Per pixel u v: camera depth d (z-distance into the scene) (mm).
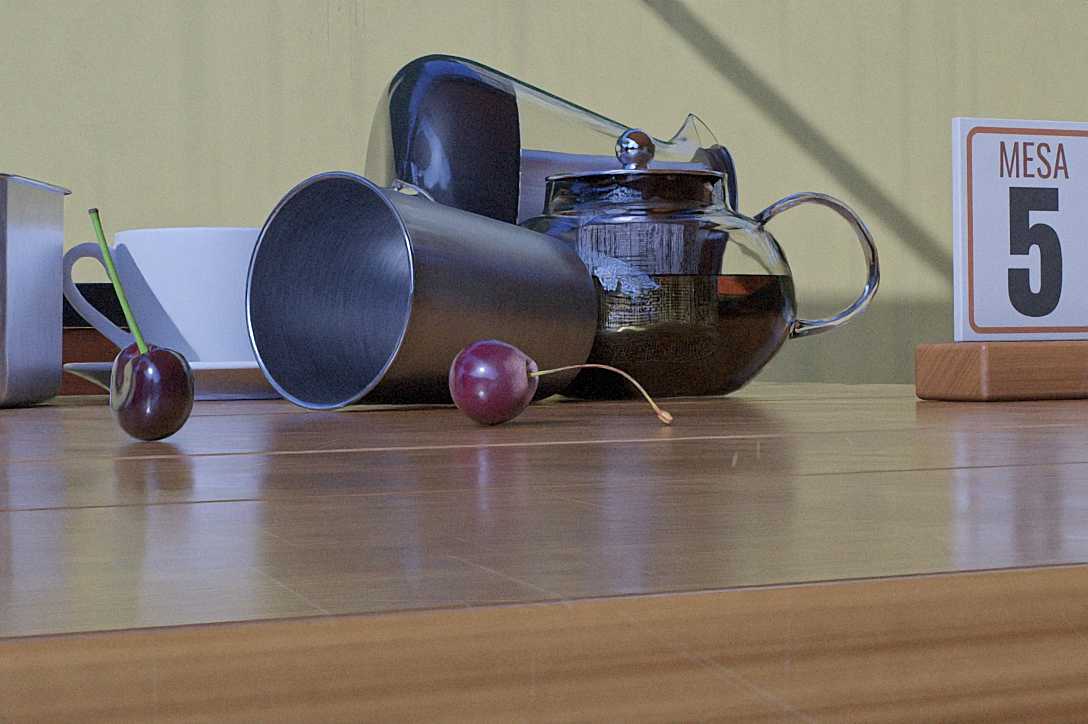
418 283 771
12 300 901
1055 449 441
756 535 249
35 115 3152
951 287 3848
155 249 1004
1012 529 253
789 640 197
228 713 174
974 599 206
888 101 3789
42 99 3156
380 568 218
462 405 609
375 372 854
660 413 597
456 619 183
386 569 217
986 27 3879
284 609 184
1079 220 834
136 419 533
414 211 789
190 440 544
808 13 3718
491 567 217
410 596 193
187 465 427
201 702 173
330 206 825
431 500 315
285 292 835
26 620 179
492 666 184
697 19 3625
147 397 531
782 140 3697
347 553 234
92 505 318
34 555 237
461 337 796
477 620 184
